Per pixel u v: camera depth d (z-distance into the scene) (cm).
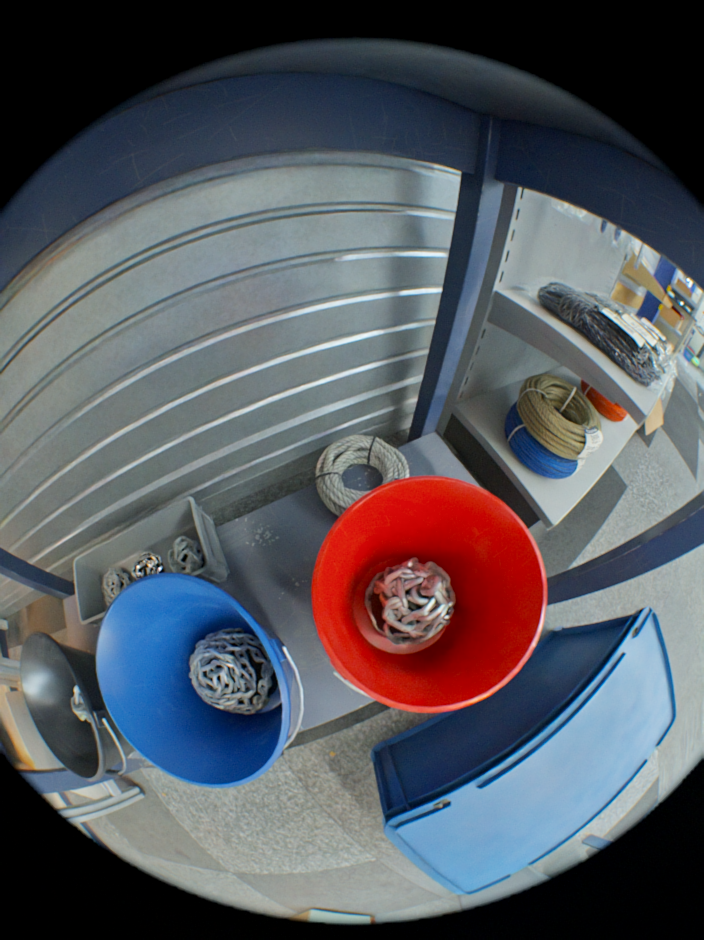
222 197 18.9
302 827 26.5
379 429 80.7
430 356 53.5
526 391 56.1
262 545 56.2
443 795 17.1
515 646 26.2
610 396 32.4
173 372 36.8
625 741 13.5
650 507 71.9
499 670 24.4
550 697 29.0
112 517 51.0
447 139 13.5
